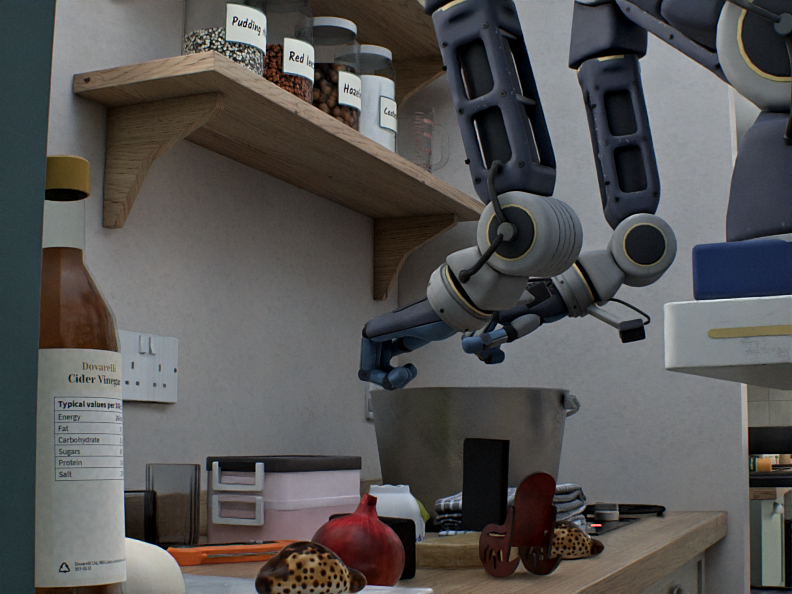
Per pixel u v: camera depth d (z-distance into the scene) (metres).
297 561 0.792
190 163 1.604
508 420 1.652
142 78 1.322
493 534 1.249
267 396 1.773
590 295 1.237
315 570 0.790
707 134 2.075
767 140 0.779
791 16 0.776
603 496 2.071
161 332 1.518
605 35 1.257
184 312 1.572
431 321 1.025
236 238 1.711
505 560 1.078
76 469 0.605
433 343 2.233
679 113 2.099
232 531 1.346
